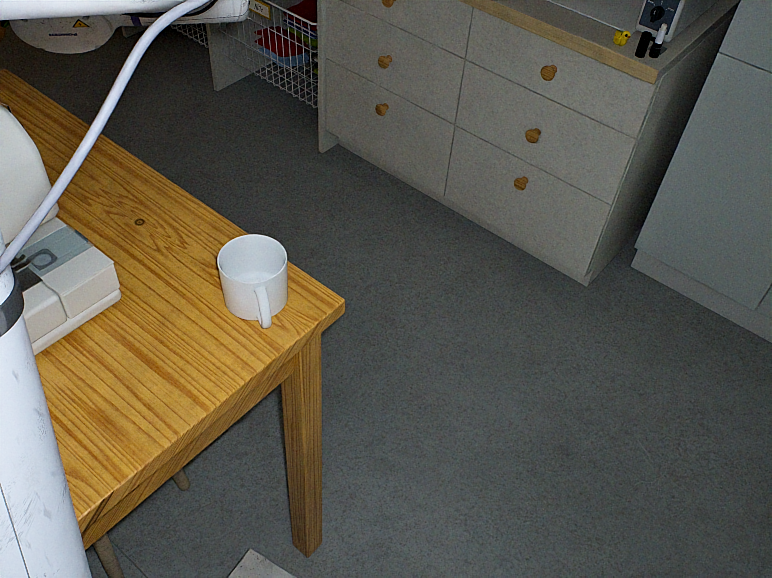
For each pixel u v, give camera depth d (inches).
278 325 37.26
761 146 63.76
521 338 75.34
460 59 71.82
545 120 69.28
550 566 59.74
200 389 34.46
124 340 36.10
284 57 96.79
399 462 65.16
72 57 104.79
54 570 16.10
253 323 37.26
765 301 71.75
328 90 86.94
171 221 41.84
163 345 36.03
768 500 64.82
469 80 72.52
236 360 35.68
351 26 78.86
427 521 61.67
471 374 71.97
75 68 103.02
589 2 65.03
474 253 83.18
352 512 61.82
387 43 76.85
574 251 75.87
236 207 86.03
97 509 30.67
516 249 84.00
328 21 80.69
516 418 68.90
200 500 61.78
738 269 71.71
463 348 74.05
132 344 35.97
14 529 14.88
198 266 39.65
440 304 77.79
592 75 63.59
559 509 63.07
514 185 74.54
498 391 70.81
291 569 58.39
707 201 69.85
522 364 73.14
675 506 63.90
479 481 64.38
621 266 83.12
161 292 38.28
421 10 71.65
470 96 73.54
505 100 71.01
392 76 78.97
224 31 96.85
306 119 98.29
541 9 64.27
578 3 64.87
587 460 66.38
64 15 12.13
